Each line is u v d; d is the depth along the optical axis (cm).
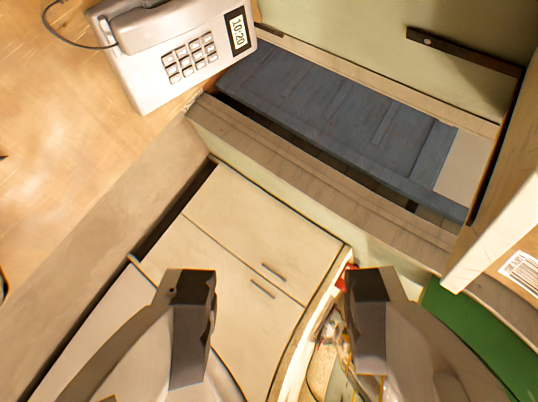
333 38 65.7
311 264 166.1
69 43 41.7
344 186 150.4
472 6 44.4
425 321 8.8
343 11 59.0
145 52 49.3
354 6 56.7
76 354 158.0
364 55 63.7
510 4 41.2
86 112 48.0
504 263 32.1
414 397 8.8
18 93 39.6
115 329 159.4
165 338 9.0
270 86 191.9
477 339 116.4
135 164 167.2
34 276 139.1
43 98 42.3
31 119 41.7
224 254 173.8
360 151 161.5
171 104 60.9
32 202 44.6
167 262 173.6
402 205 160.9
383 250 143.5
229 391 142.1
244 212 186.9
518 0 40.3
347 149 161.6
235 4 50.9
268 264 168.4
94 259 161.7
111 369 7.9
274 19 73.3
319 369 181.2
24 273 47.1
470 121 58.4
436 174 149.7
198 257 174.0
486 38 46.3
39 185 44.7
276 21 73.3
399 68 60.5
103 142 51.7
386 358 9.4
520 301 116.1
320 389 177.8
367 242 148.5
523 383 112.4
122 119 53.4
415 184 147.5
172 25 45.6
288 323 150.4
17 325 142.4
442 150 156.7
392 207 142.2
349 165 159.8
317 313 158.0
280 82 193.1
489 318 118.9
